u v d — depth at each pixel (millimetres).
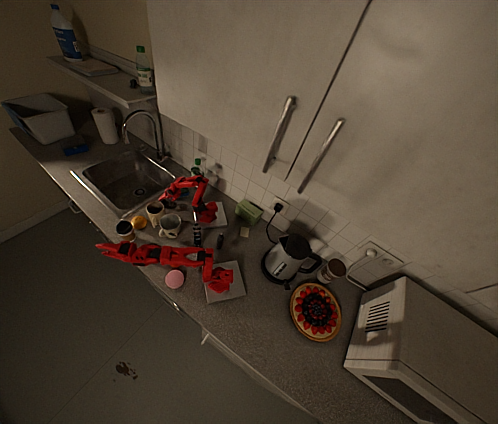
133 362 1145
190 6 320
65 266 1426
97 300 1330
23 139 1064
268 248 927
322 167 374
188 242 858
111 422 938
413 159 273
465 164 238
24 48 975
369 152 306
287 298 780
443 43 187
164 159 1134
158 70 460
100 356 1122
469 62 184
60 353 1078
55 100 1090
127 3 711
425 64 206
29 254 1411
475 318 644
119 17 778
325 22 237
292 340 674
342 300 820
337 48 247
